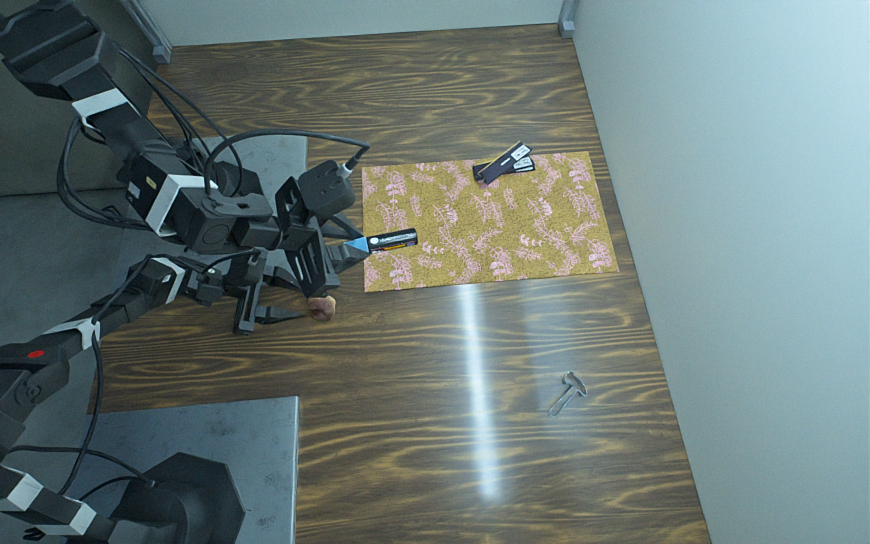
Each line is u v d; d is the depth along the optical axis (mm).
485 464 723
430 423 747
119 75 1401
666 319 759
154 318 815
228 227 415
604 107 936
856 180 409
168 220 406
